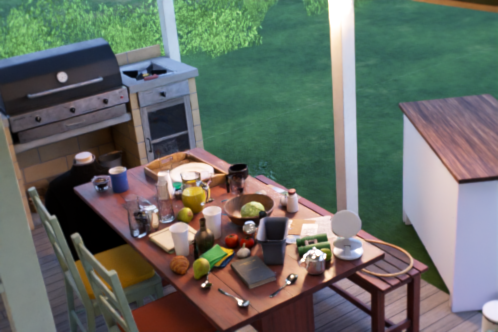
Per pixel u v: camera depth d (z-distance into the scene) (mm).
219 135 6508
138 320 3103
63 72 4894
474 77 7397
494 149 3610
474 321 3649
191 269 3004
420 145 4051
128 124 5380
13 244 1572
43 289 1656
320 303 3920
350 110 4016
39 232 5030
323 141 6136
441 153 3625
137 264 3549
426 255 4282
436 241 3914
